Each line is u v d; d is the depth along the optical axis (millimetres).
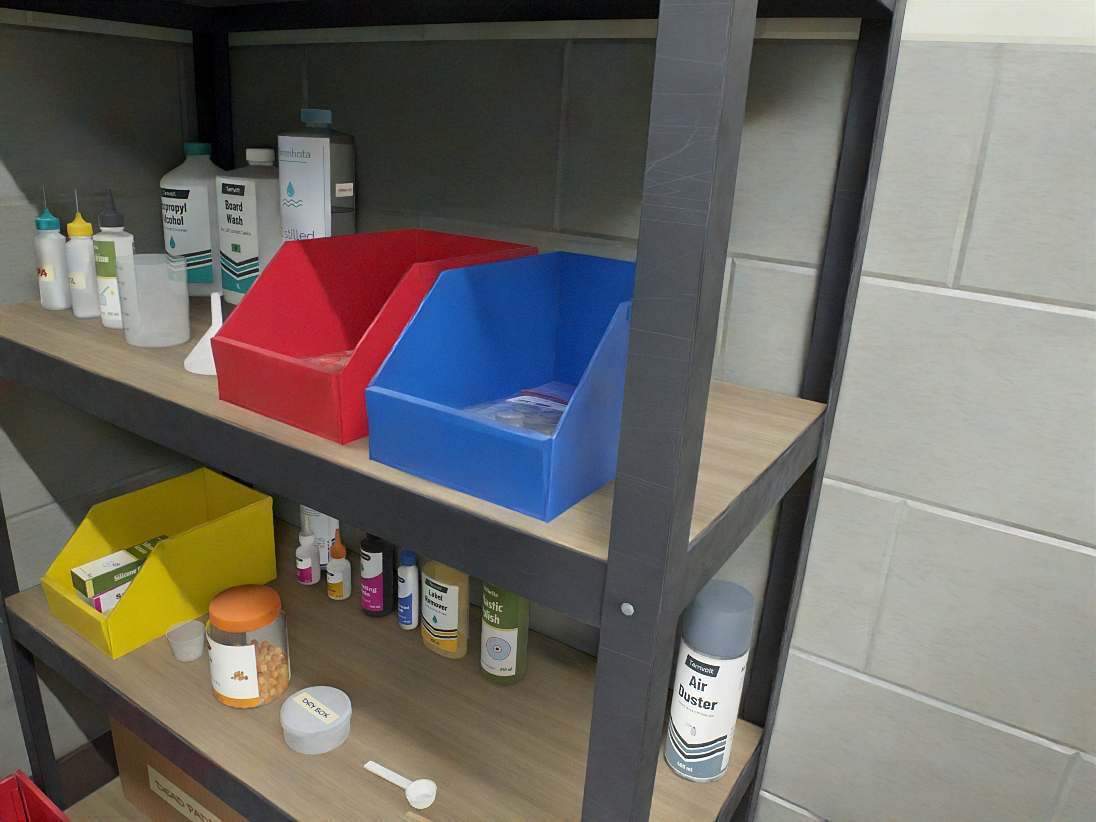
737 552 848
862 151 673
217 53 1081
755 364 787
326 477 560
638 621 438
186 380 699
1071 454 653
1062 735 708
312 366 574
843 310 715
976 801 768
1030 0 591
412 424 520
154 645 937
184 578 965
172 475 1195
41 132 928
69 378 735
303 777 762
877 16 638
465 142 909
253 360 607
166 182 974
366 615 1026
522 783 773
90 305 904
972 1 612
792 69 699
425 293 617
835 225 701
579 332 716
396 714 855
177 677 886
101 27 957
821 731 845
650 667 442
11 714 1053
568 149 840
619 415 535
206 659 920
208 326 880
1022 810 745
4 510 991
